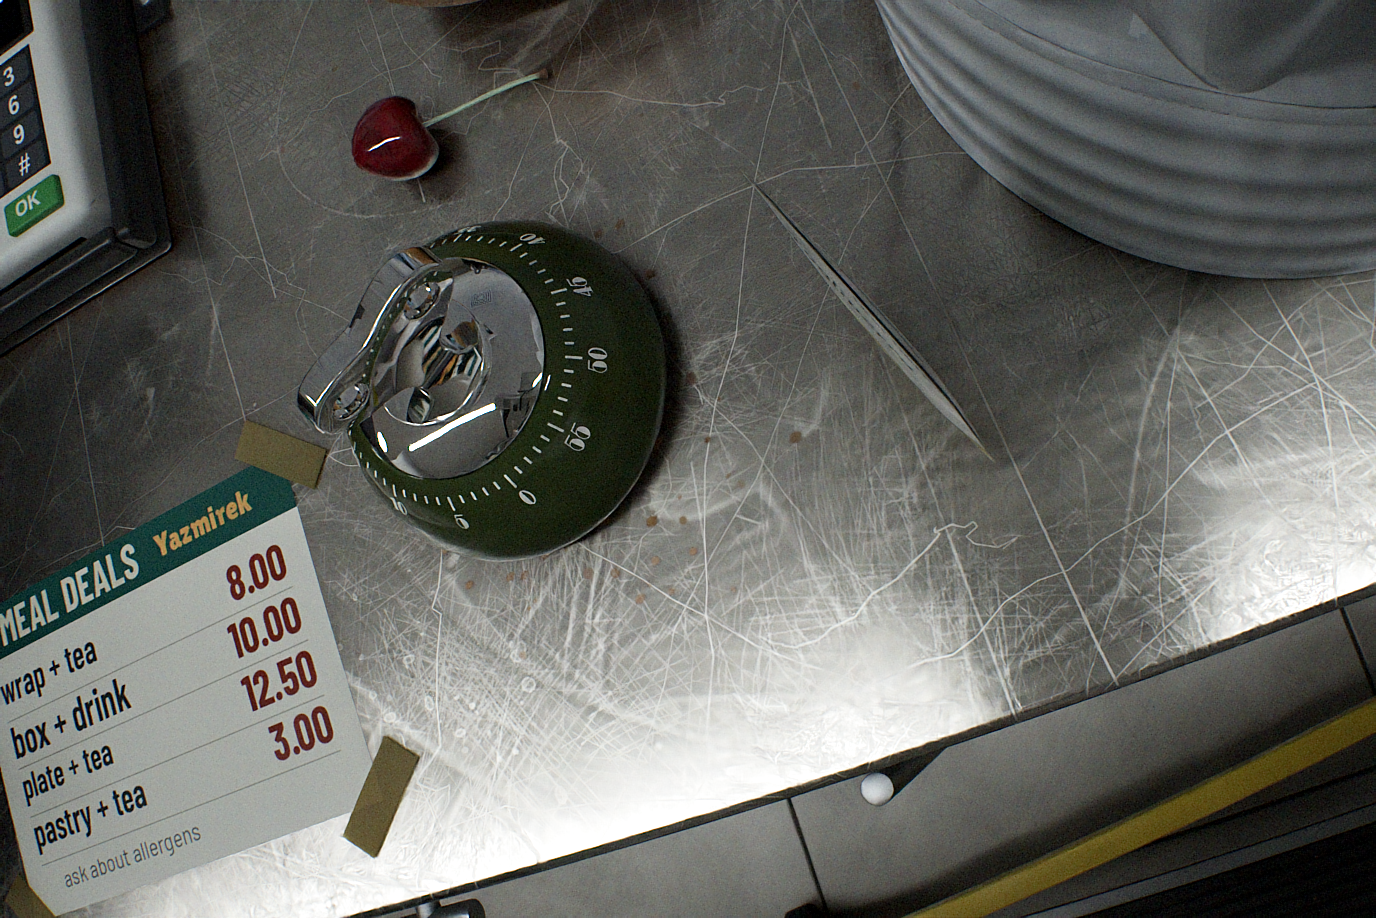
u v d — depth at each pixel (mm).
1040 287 272
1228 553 250
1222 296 257
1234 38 103
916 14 214
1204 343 257
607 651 297
